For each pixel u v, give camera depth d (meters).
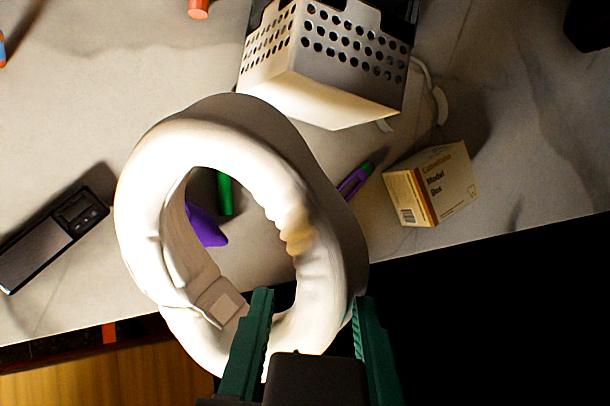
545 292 1.415
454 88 0.703
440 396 1.947
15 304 0.454
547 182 0.791
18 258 0.440
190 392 0.571
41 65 0.466
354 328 0.265
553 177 0.798
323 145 0.604
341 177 0.616
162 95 0.517
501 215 0.743
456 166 0.621
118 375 0.536
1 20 0.452
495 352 1.681
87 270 0.482
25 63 0.460
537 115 0.782
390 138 0.651
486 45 0.733
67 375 0.514
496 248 1.361
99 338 1.385
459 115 0.707
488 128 0.732
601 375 1.368
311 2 0.447
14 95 0.456
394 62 0.488
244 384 0.200
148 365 0.551
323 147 0.604
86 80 0.484
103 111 0.491
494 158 0.737
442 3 0.695
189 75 0.530
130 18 0.504
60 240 0.455
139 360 0.546
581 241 1.102
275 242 0.574
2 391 0.487
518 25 0.765
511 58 0.757
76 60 0.480
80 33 0.482
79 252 0.479
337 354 1.735
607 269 1.131
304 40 0.562
